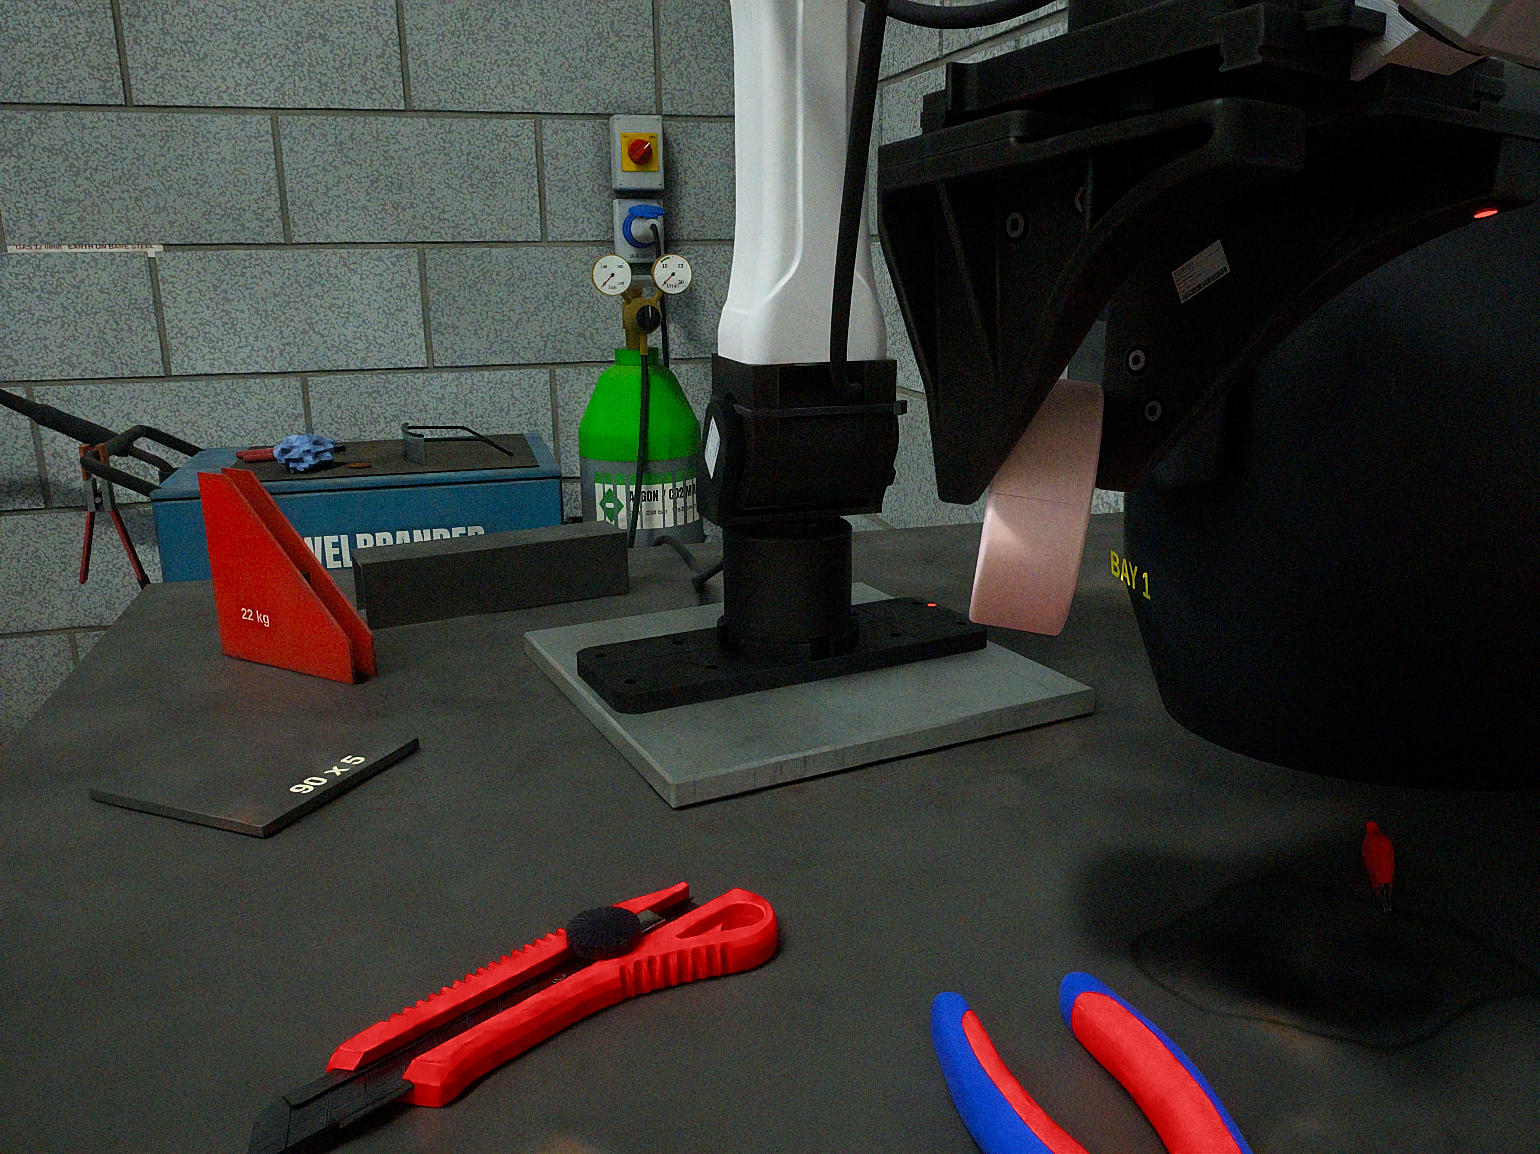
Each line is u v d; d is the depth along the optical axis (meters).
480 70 2.118
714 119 2.248
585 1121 0.295
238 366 2.137
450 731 0.538
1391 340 0.415
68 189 1.999
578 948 0.343
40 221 2.000
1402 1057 0.315
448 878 0.411
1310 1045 0.320
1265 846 0.427
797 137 0.479
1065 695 0.537
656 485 1.906
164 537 1.637
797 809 0.459
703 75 2.219
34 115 1.960
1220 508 0.465
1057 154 0.231
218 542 0.621
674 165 2.247
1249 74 0.217
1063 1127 0.292
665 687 0.523
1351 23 0.209
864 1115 0.296
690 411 1.953
